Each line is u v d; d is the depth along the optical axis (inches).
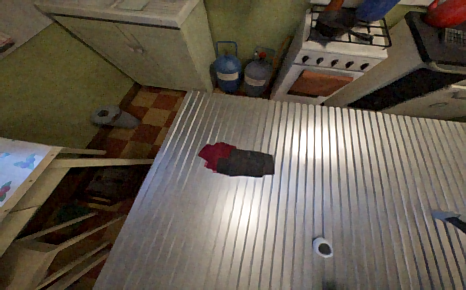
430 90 29.41
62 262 36.38
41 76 32.06
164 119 53.98
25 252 23.82
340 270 14.36
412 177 18.45
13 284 22.18
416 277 14.21
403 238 15.54
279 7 32.87
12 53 27.61
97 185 38.29
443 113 36.95
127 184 38.42
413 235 15.67
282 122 21.33
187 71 42.33
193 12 30.83
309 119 21.60
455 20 24.34
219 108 22.68
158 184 17.63
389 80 29.37
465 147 20.09
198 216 16.15
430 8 25.88
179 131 20.50
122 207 41.67
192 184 17.56
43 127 34.57
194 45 34.98
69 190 43.37
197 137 20.15
